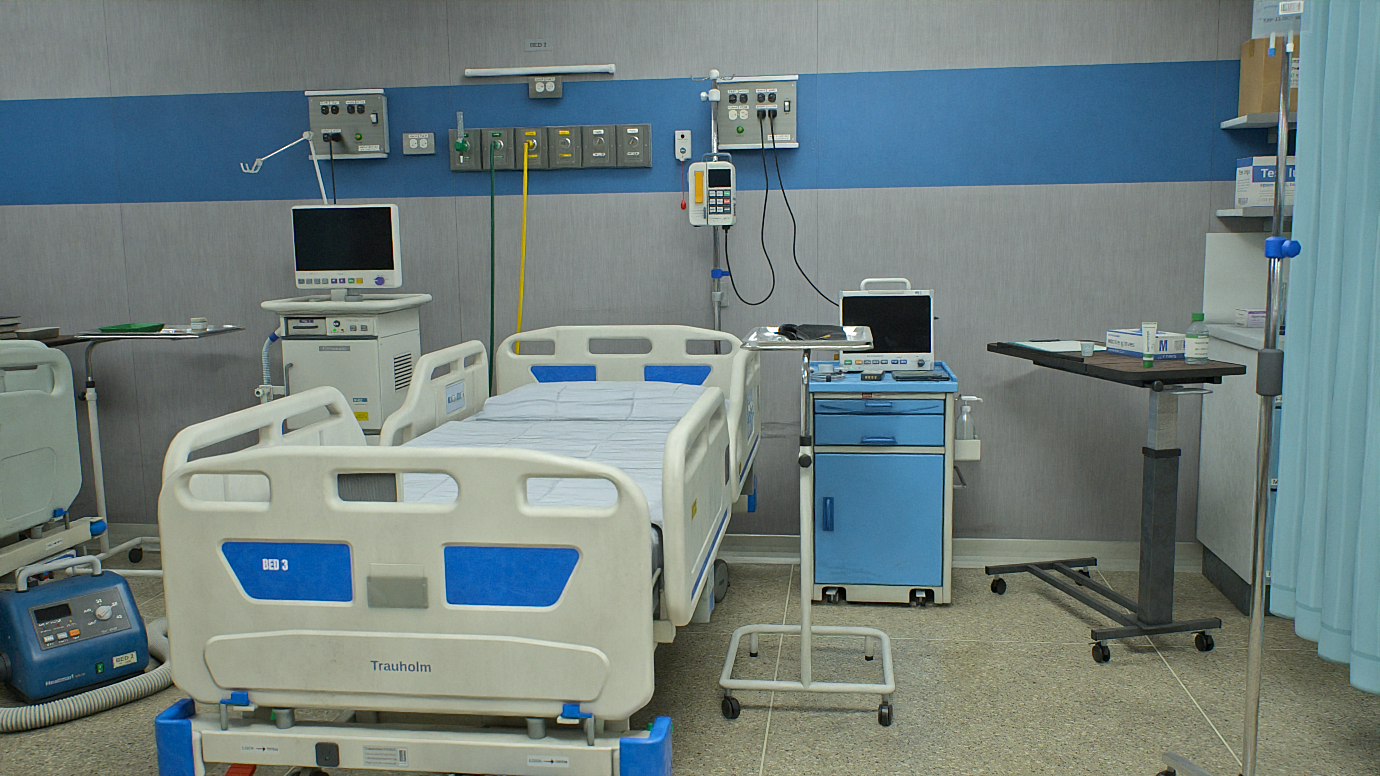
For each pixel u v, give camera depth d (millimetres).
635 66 4233
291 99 4414
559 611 2025
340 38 4357
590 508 2006
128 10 4446
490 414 3647
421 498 2544
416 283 4454
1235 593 3810
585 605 2017
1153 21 3989
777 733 2909
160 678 3224
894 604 3889
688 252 4304
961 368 4237
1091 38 4022
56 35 4497
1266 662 3326
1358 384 2425
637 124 4229
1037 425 4232
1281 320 3699
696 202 3968
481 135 4318
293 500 2059
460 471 2012
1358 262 2401
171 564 2107
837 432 3787
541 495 2554
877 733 2900
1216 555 3976
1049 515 4272
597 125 4259
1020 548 4297
